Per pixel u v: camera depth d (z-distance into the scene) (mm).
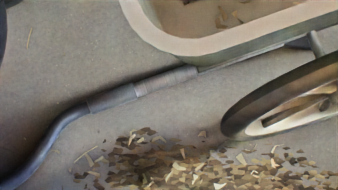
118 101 1981
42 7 2072
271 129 1903
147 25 1362
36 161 1956
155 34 1359
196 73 1999
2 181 1948
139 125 2004
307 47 2023
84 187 1971
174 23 1805
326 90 1705
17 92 2024
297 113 1950
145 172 1975
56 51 2047
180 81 2003
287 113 1838
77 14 2068
